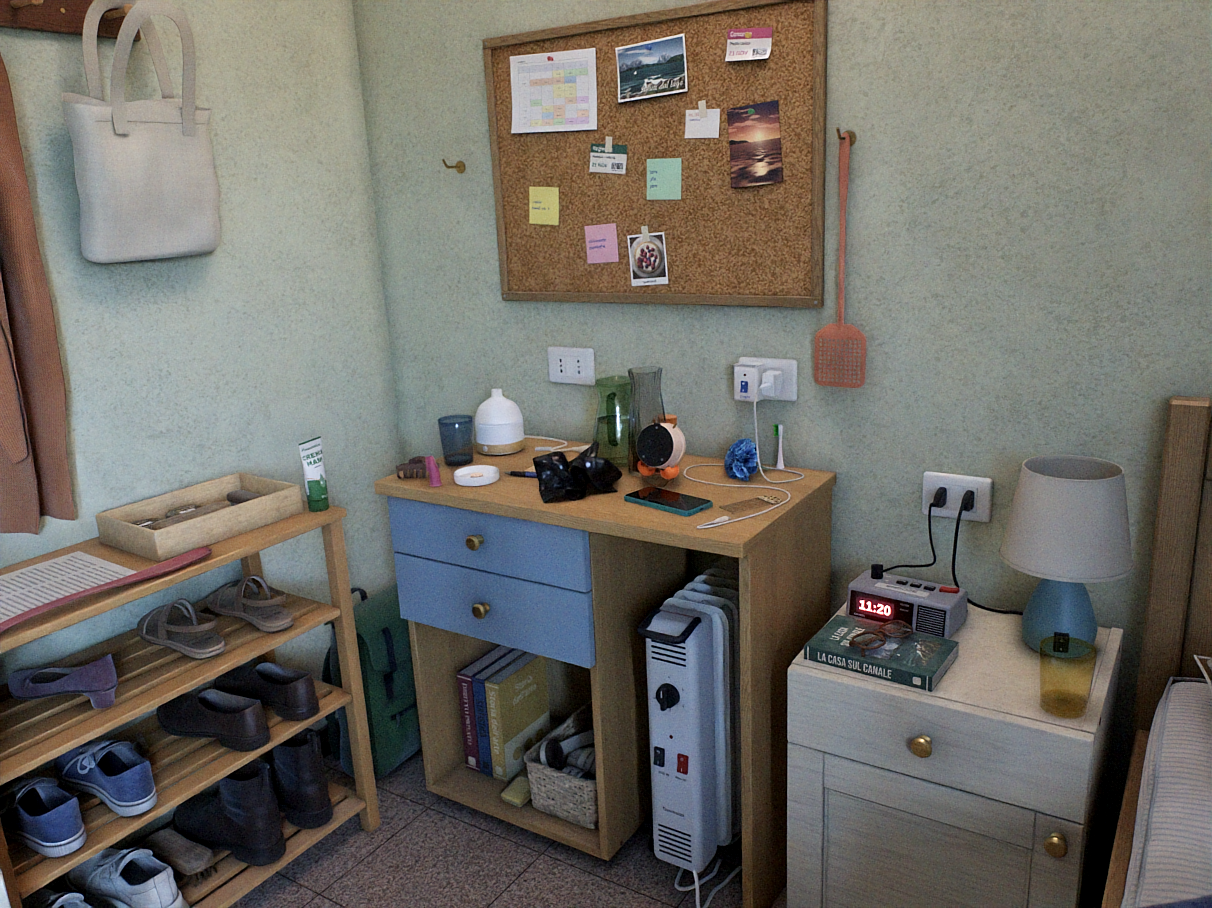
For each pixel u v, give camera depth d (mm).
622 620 1825
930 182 1600
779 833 1772
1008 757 1363
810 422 1824
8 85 1495
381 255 2321
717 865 1885
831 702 1498
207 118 1787
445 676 2120
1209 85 1365
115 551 1702
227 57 1927
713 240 1827
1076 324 1534
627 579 1825
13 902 1421
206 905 1742
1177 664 1525
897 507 1772
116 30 1718
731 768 1812
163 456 1901
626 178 1895
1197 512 1458
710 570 1880
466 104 2074
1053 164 1496
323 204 2167
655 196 1869
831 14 1619
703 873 1875
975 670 1488
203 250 1853
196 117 1763
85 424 1764
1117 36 1410
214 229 1850
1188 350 1460
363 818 2046
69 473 1679
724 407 1916
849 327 1711
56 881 1809
